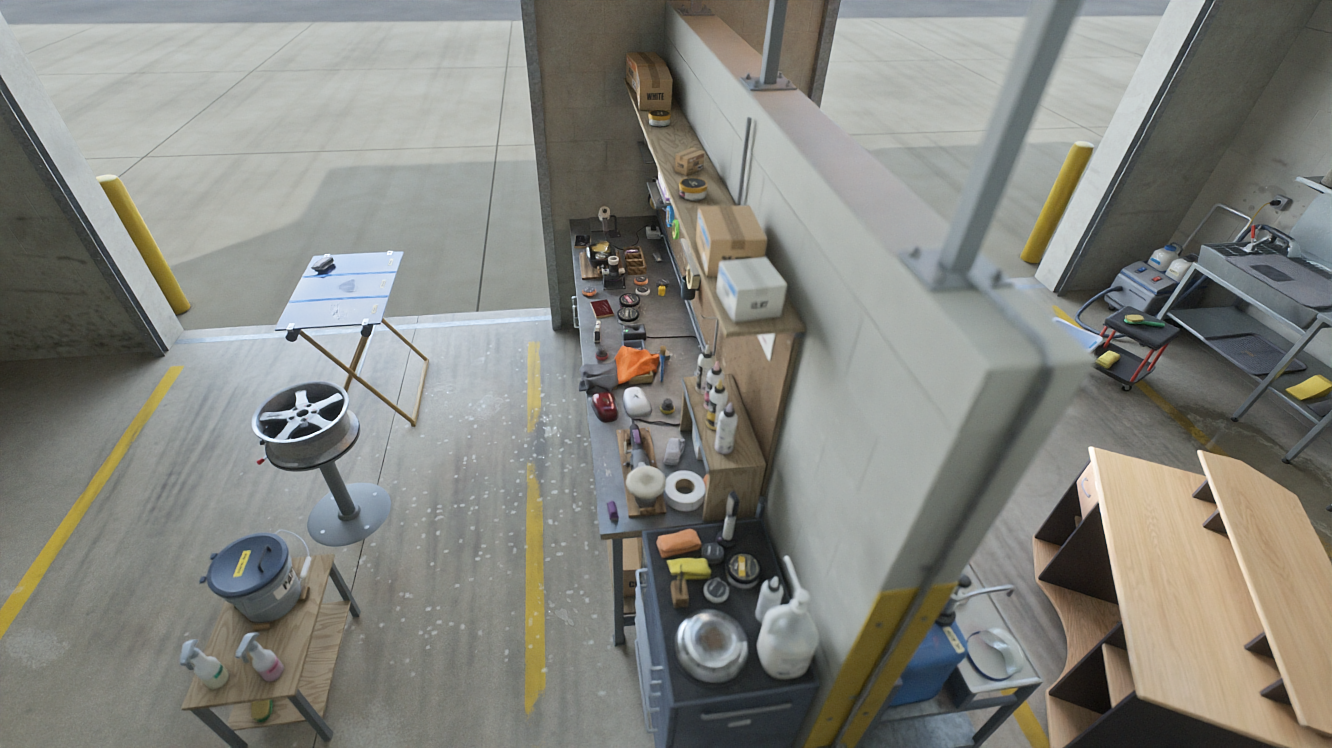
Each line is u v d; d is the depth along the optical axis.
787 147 1.823
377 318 3.355
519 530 3.338
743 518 2.341
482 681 2.729
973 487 1.231
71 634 2.854
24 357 4.335
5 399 4.037
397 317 4.825
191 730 2.556
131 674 2.723
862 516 1.519
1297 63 4.150
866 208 1.462
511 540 3.289
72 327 4.240
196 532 3.289
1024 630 2.959
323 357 4.431
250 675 2.278
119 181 4.207
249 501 3.450
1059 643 2.913
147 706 2.624
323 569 2.617
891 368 1.326
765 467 2.164
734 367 2.506
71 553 3.178
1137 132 4.423
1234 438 3.982
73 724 2.565
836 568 1.702
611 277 3.490
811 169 1.663
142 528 3.301
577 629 2.920
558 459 3.733
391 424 3.932
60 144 3.623
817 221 1.650
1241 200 4.554
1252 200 4.482
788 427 2.000
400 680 2.726
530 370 4.365
